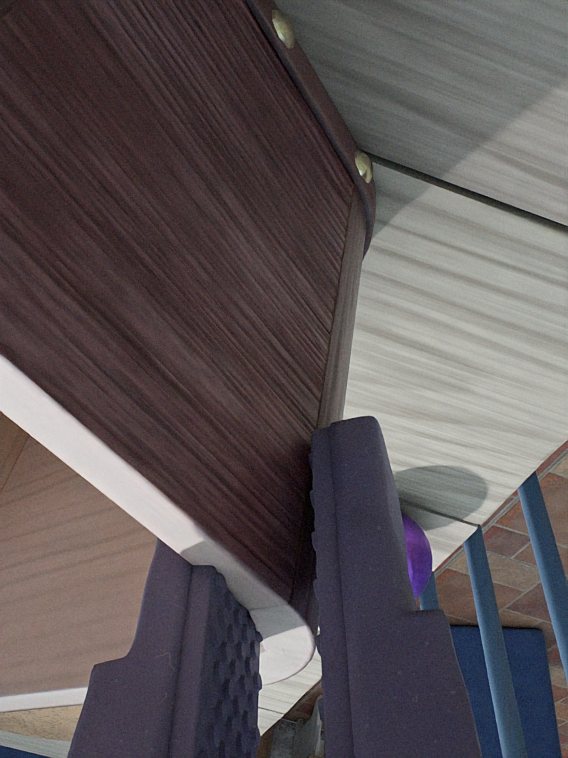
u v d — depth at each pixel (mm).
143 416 91
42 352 80
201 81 130
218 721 90
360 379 256
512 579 1784
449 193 198
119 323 92
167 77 120
